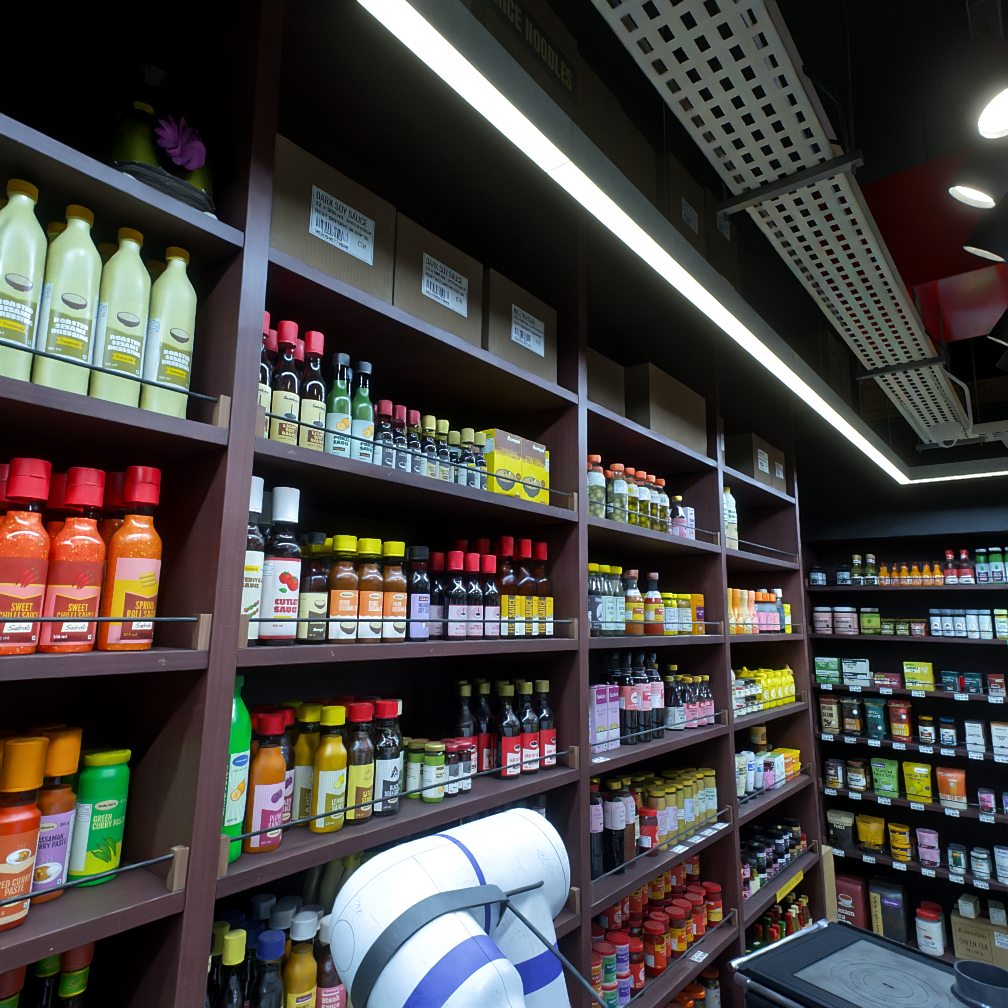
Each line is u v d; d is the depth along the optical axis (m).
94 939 0.800
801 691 3.047
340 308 1.224
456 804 1.276
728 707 2.319
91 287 0.902
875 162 2.816
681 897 2.147
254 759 1.043
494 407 1.782
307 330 1.320
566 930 1.496
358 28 1.403
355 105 1.607
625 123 2.255
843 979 2.009
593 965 1.646
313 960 1.066
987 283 2.153
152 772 0.977
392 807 1.204
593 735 1.791
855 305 1.904
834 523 4.331
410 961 0.566
